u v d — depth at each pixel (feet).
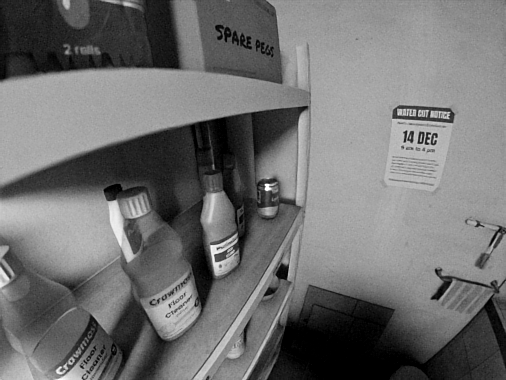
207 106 0.507
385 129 1.841
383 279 2.634
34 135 0.224
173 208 2.393
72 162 1.371
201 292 1.327
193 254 1.695
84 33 0.392
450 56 1.079
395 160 1.914
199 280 1.427
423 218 1.949
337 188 2.534
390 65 1.490
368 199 2.329
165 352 0.981
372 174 2.164
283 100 0.988
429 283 2.164
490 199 1.324
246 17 0.904
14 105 0.193
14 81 0.183
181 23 0.727
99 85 0.279
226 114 0.585
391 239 2.332
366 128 1.970
